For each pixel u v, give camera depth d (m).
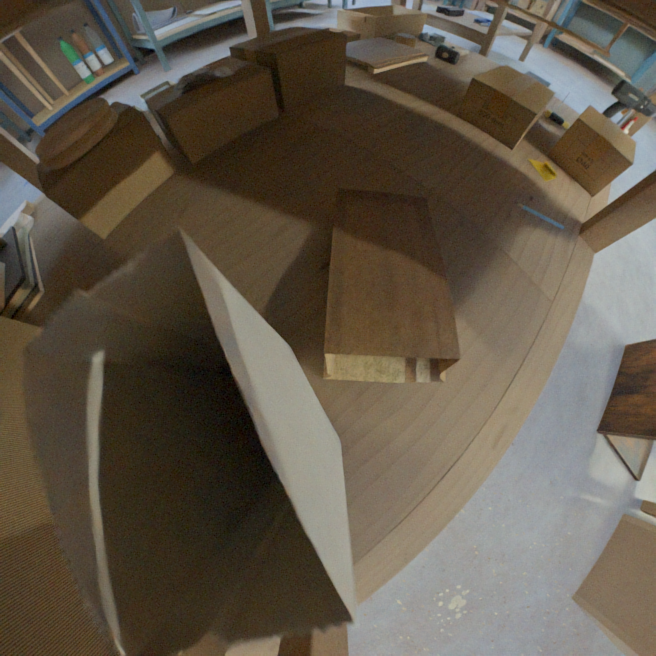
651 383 0.341
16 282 0.299
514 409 0.306
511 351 0.329
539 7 1.184
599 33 1.121
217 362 0.233
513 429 0.298
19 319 0.333
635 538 0.287
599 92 1.123
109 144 0.280
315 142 0.448
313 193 0.404
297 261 0.366
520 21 1.540
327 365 0.291
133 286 0.080
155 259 0.077
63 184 0.257
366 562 0.252
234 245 0.376
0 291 0.284
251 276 0.360
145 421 0.121
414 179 0.418
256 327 0.135
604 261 0.559
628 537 0.302
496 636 0.293
